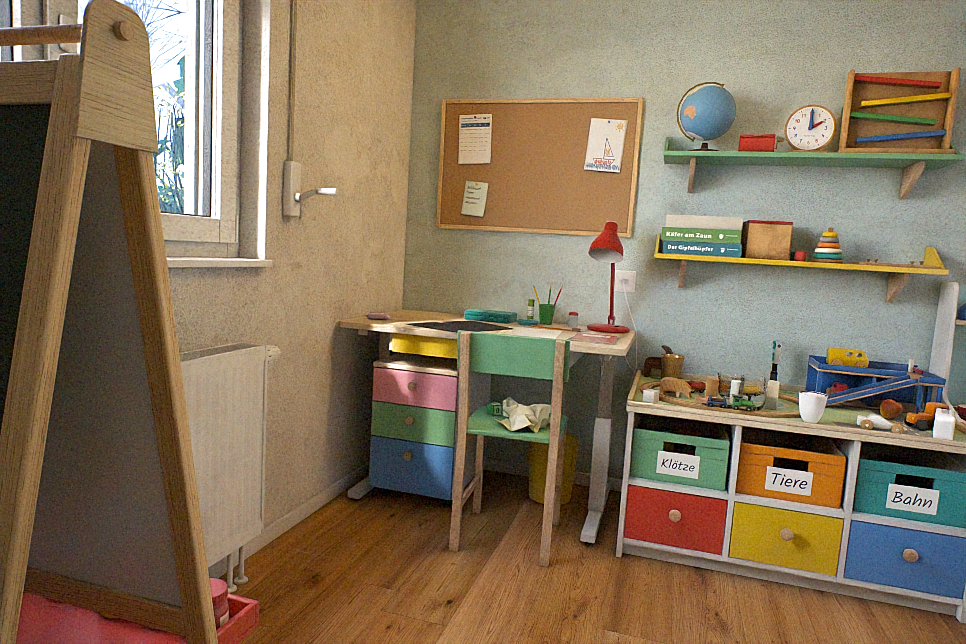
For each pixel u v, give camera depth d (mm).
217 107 1797
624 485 2094
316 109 2126
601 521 2403
